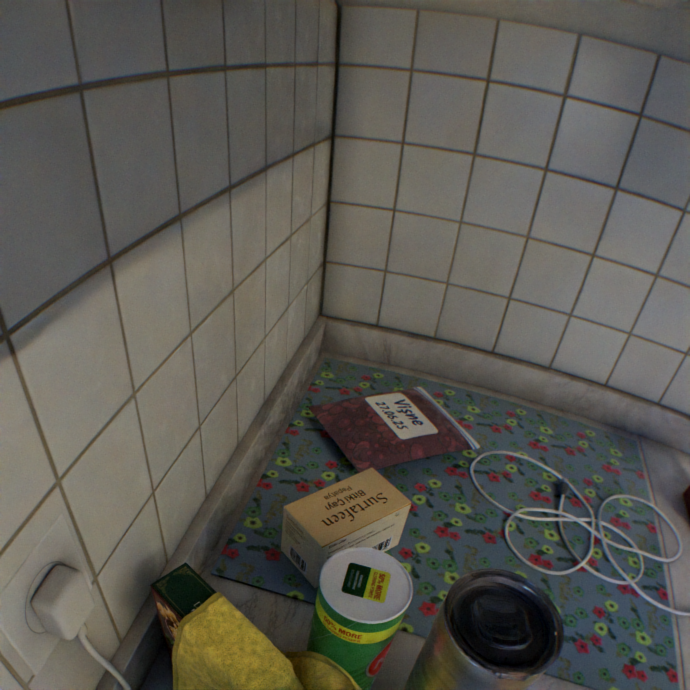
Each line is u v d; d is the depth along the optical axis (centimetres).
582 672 49.4
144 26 20.7
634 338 63.0
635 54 35.3
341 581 36.1
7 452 25.6
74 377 28.7
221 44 27.7
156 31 21.7
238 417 59.3
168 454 44.6
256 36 31.2
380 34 45.2
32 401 26.2
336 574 36.5
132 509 41.4
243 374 56.2
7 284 21.3
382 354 83.0
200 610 40.5
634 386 68.6
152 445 41.2
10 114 16.8
